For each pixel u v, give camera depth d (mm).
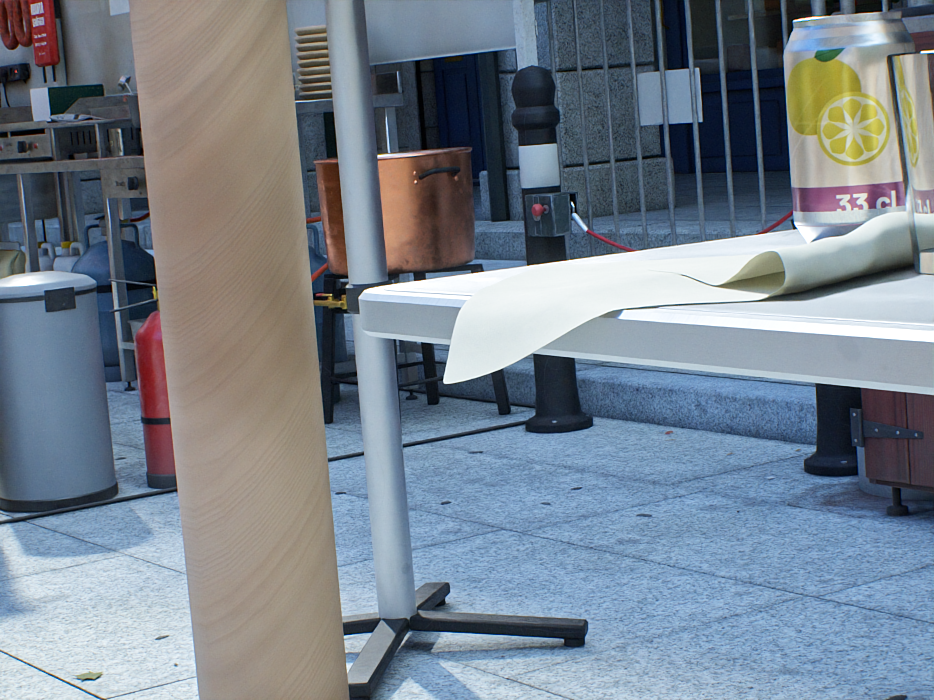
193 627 629
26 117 7439
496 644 3108
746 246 1073
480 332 873
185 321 608
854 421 3753
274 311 607
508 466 4601
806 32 1023
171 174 602
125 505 4518
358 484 4533
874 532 3643
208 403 608
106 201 6420
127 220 6847
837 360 711
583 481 4349
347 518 4166
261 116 601
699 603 3252
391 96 5650
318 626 623
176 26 593
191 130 597
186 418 613
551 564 3608
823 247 830
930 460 3610
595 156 9599
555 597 3368
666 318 792
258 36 599
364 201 3005
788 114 1042
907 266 894
